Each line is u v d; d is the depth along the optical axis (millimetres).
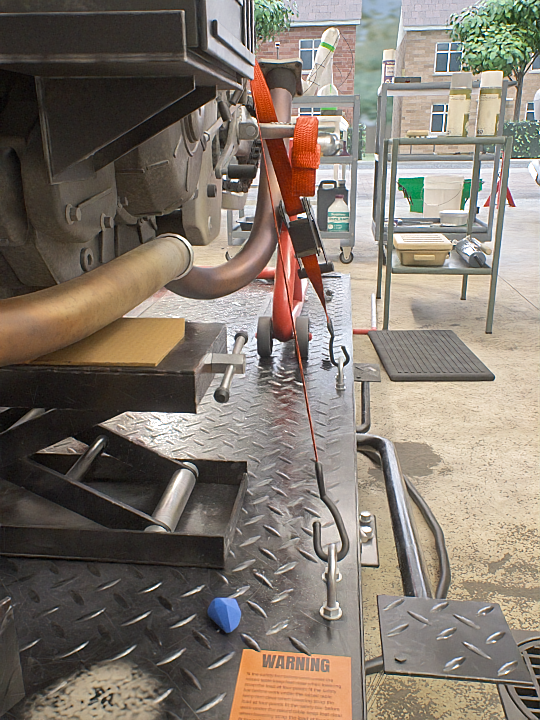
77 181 439
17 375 577
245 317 1527
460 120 2004
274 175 1010
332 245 4103
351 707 471
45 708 474
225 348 705
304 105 3378
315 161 875
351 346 1278
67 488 631
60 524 689
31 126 426
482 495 1188
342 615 562
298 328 1195
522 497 1182
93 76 372
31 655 522
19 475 632
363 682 484
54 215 415
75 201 436
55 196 411
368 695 763
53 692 487
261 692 484
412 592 633
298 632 543
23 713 470
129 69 337
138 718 464
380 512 1135
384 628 566
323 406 1006
